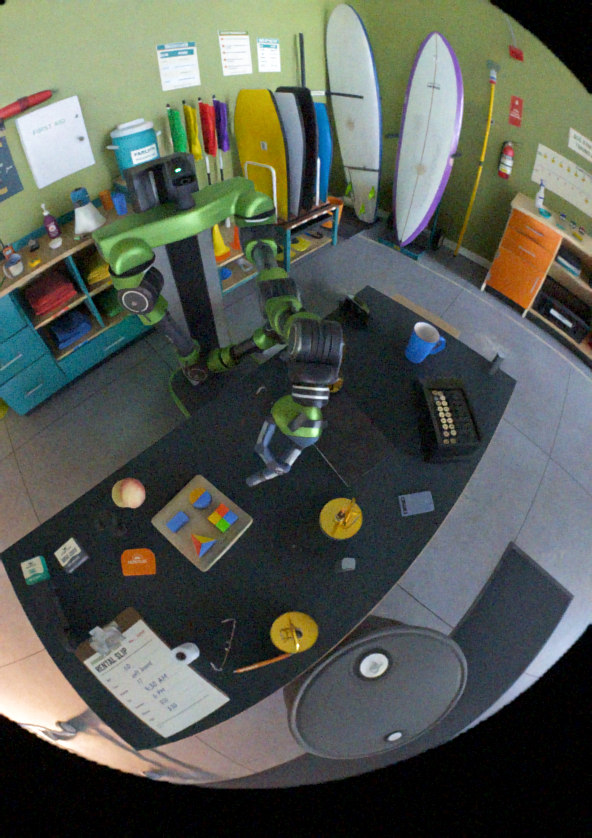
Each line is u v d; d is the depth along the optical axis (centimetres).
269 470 51.1
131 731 32.0
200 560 63.6
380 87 223.2
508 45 90.1
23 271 140.3
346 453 78.1
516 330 204.1
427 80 164.0
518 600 88.3
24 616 103.5
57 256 144.4
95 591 58.7
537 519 114.4
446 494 67.9
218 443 84.2
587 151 102.0
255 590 59.2
